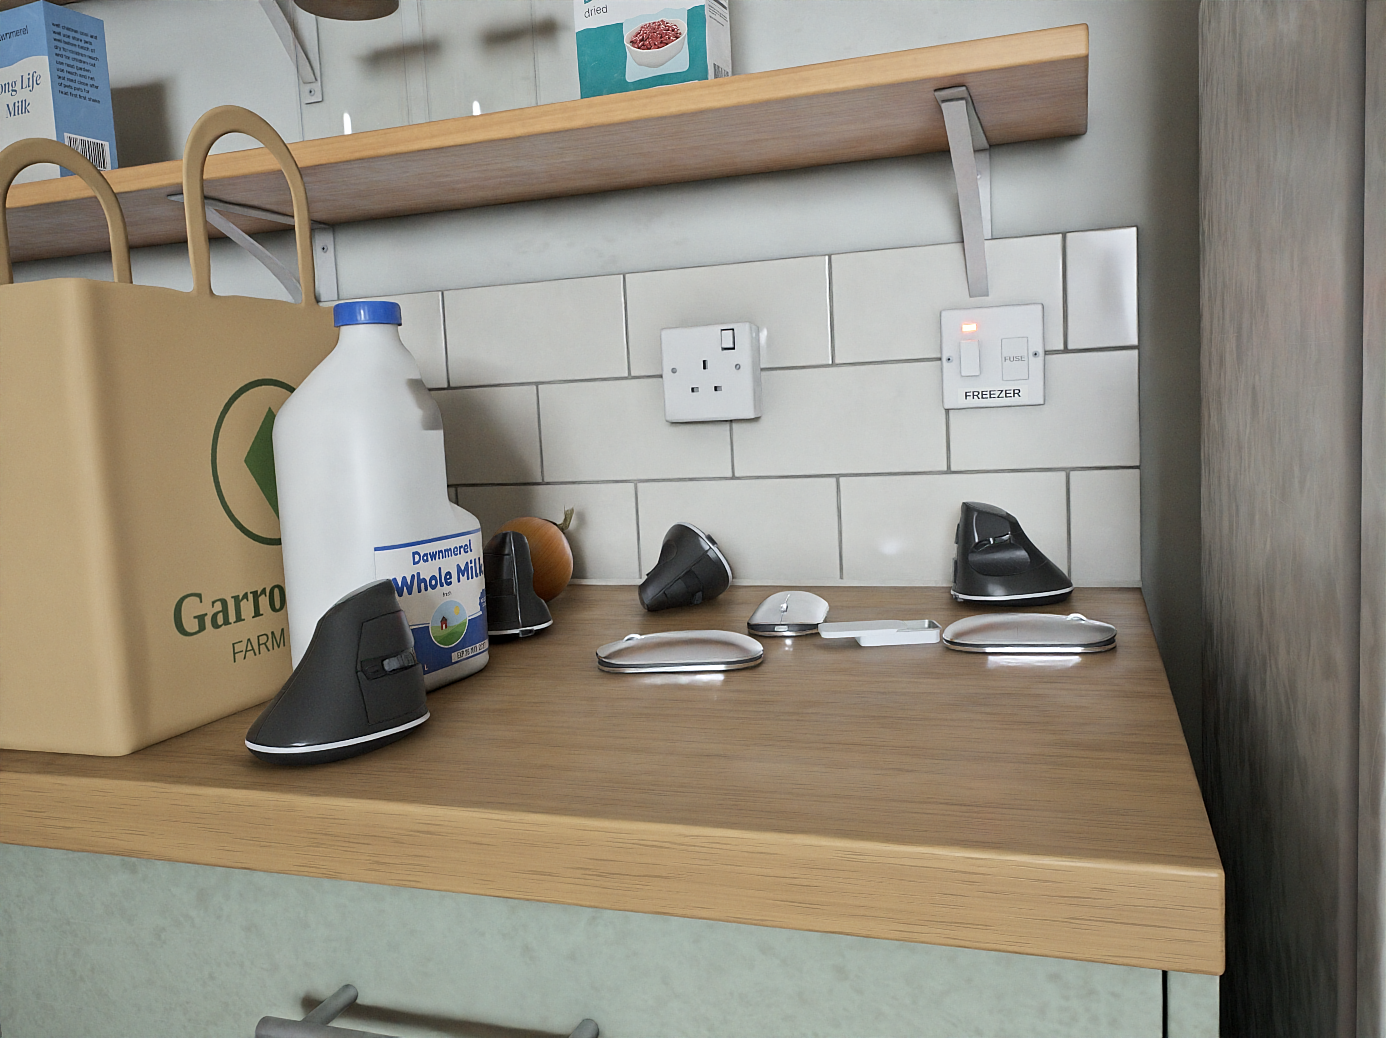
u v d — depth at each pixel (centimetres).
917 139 91.3
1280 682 52.8
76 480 57.7
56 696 60.0
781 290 101.5
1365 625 36.6
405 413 67.2
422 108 112.2
